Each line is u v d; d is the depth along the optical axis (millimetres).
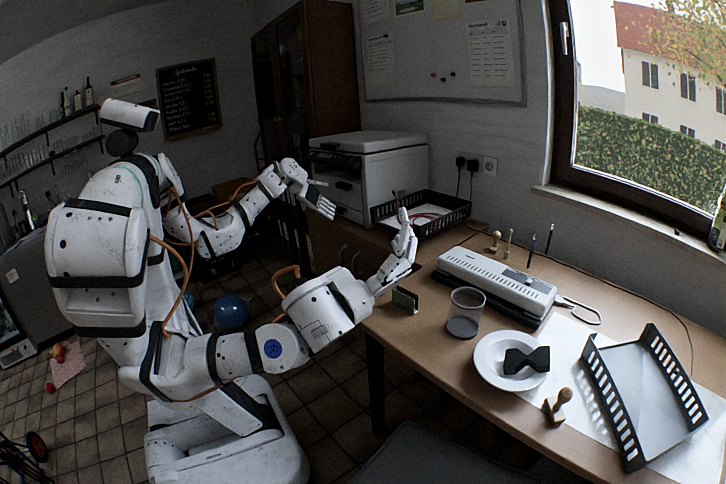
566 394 384
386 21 1215
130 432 1012
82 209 247
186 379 410
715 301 429
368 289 474
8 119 983
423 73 1207
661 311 556
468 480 542
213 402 655
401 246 456
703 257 448
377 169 1178
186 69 2078
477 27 894
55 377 1179
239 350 419
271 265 2509
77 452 773
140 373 370
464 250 876
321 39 1320
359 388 1365
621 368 448
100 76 1560
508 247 924
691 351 383
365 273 1305
